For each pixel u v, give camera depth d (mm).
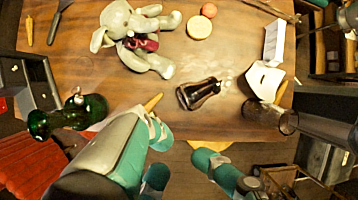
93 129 502
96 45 285
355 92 447
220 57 495
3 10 1075
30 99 369
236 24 486
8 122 1210
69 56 474
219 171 97
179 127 512
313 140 1144
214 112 512
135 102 499
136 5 468
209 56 494
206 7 443
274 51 447
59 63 474
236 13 482
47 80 458
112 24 294
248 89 509
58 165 921
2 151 603
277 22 417
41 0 443
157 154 1296
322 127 551
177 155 1303
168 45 486
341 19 603
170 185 1330
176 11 430
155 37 420
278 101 487
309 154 1164
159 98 483
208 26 459
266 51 475
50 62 472
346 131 422
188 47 489
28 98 368
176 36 484
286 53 502
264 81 503
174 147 1295
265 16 486
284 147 1343
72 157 1268
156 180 111
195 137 518
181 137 516
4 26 1099
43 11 449
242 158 1331
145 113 73
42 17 451
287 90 515
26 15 444
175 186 1333
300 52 1257
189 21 457
